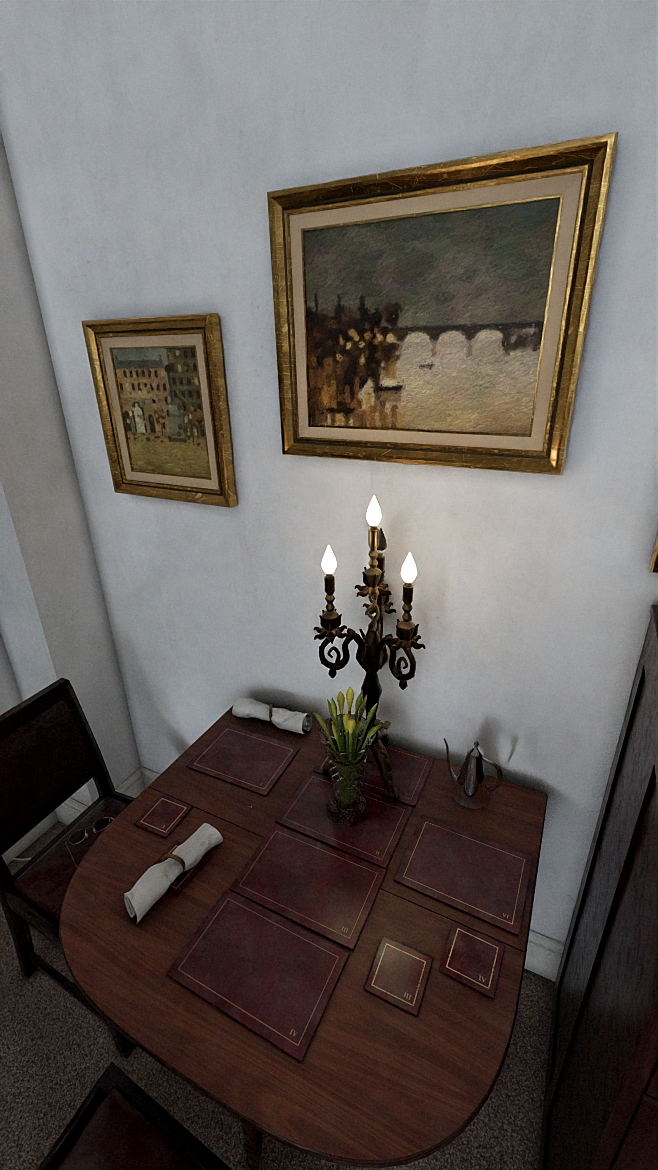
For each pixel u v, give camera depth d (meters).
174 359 1.370
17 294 1.469
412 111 0.955
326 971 0.946
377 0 0.917
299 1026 0.870
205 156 1.153
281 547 1.467
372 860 1.149
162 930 1.024
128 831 1.238
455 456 1.123
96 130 1.245
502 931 1.009
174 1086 1.387
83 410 1.611
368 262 1.069
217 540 1.565
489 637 1.284
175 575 1.705
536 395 1.018
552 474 1.044
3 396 1.480
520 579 1.194
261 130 1.082
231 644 1.709
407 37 0.918
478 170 0.916
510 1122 1.311
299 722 1.520
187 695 1.919
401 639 1.129
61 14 1.178
